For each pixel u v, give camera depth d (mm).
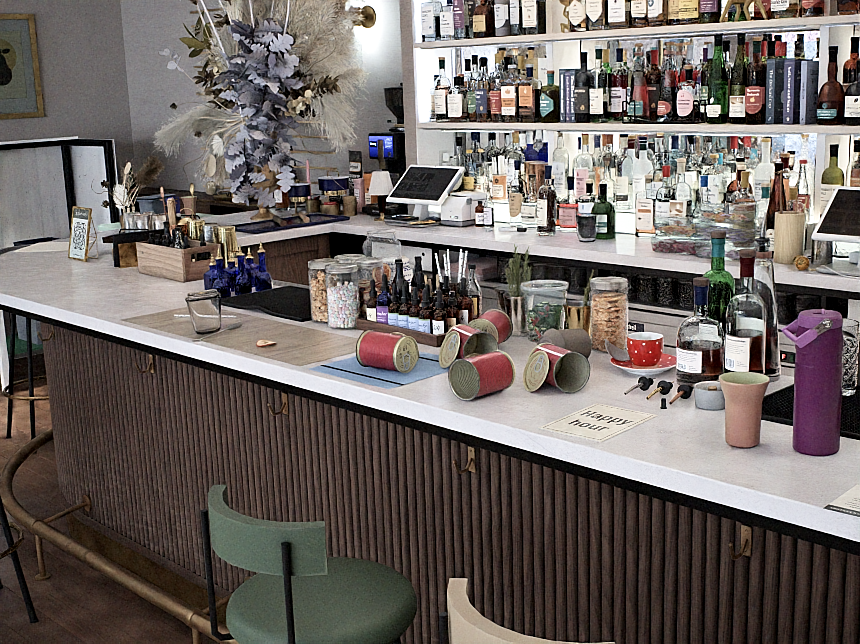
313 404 3063
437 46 5198
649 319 4142
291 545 1984
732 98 4187
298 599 2183
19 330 6992
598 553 2415
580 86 4669
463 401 2367
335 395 2571
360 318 3074
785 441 2038
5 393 5585
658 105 4521
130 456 3897
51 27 7384
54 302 3637
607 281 2703
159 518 3824
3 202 7072
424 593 2860
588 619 2474
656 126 4418
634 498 2314
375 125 6040
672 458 1974
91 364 3992
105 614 3812
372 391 2473
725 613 2196
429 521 2795
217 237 4025
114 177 6898
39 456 5484
